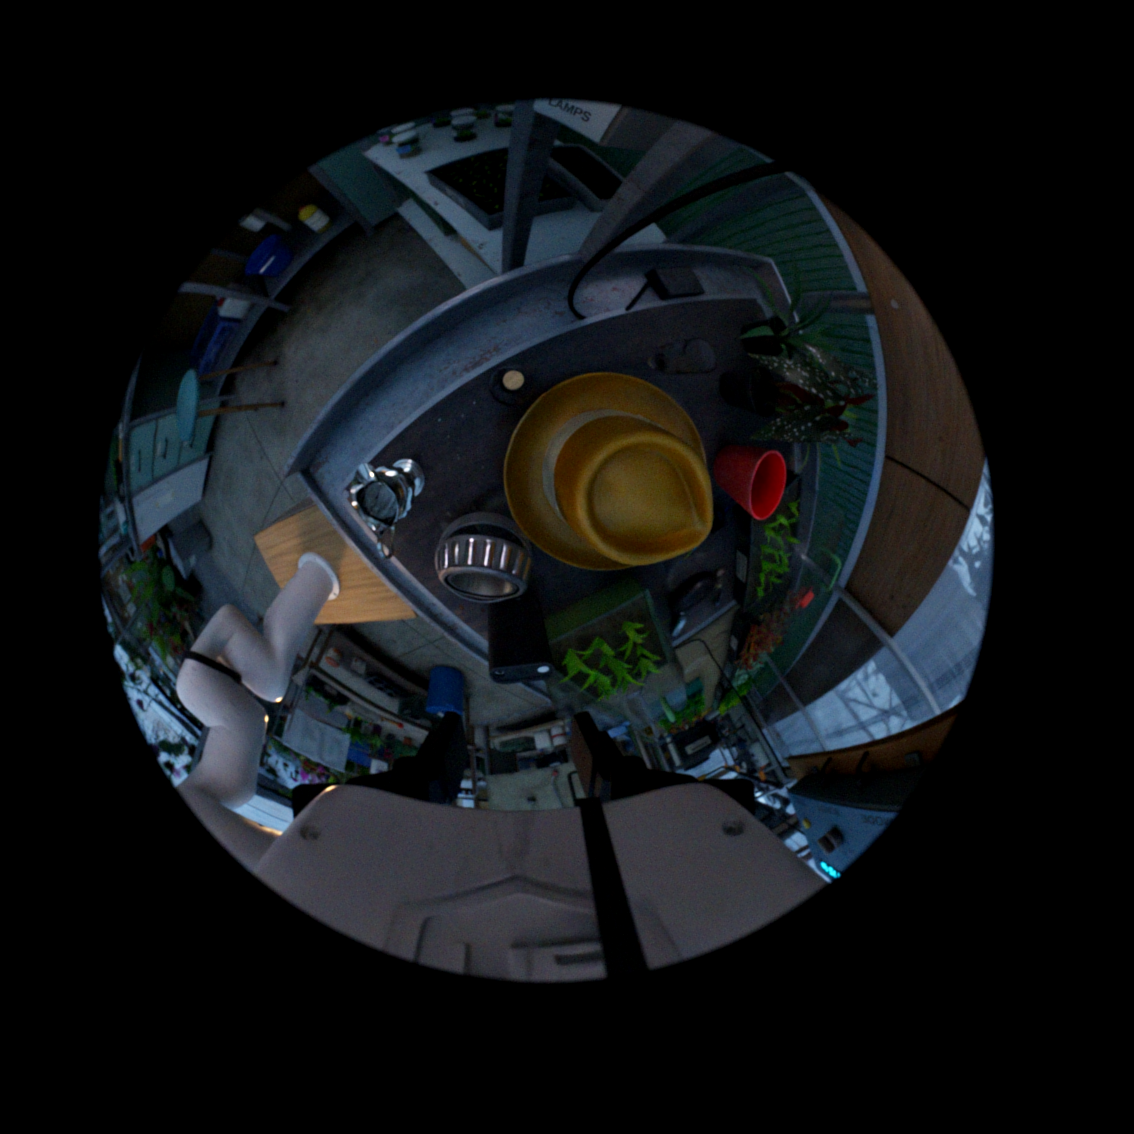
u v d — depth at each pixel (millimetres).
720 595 482
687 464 202
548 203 129
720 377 250
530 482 298
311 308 388
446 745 66
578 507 215
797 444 334
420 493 283
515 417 260
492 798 1532
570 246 229
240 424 512
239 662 112
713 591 482
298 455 179
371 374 175
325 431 199
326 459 235
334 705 891
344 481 250
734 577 475
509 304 191
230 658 99
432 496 288
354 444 238
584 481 203
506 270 234
